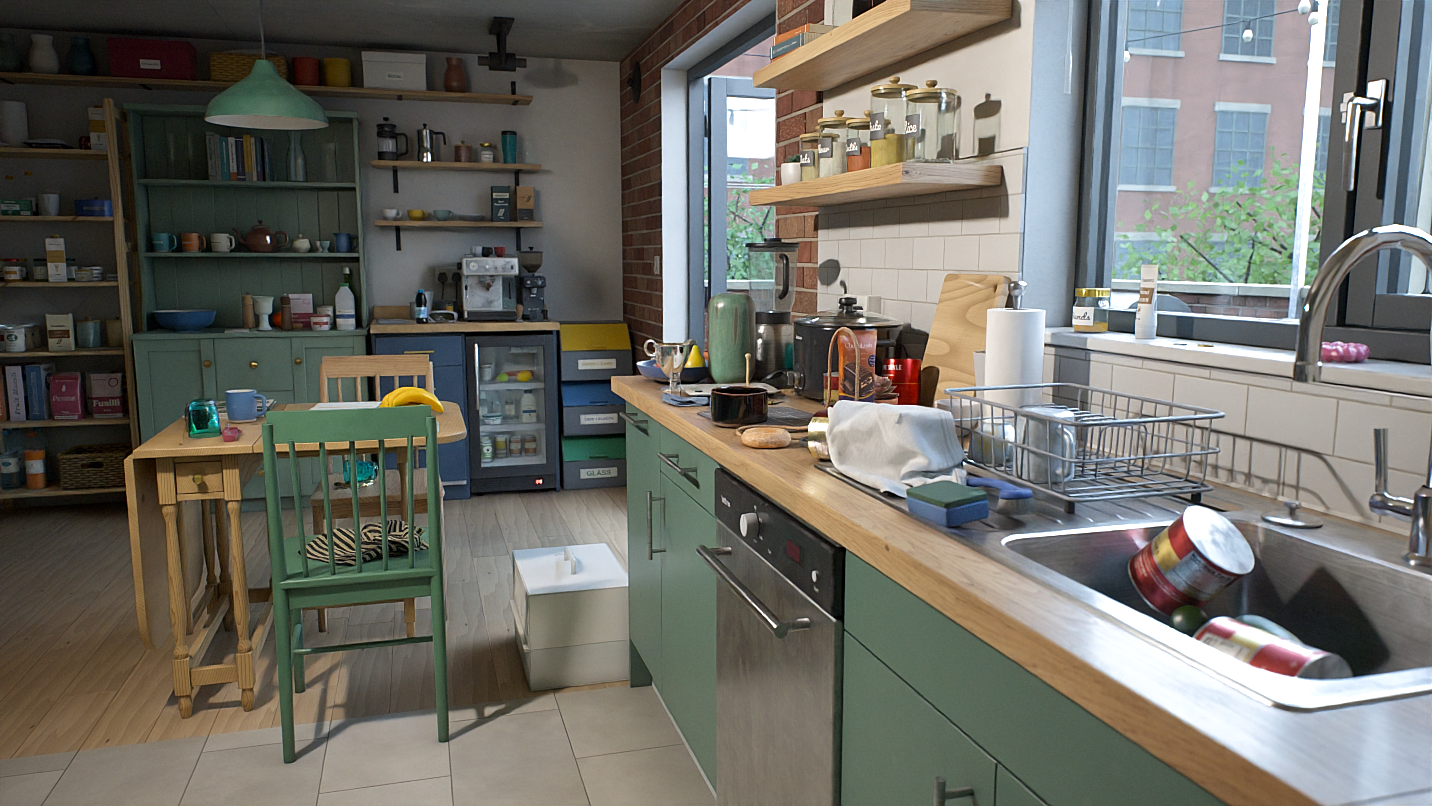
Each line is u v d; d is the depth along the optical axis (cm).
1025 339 179.9
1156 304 173.7
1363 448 129.2
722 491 194.4
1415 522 111.7
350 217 537.7
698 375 267.0
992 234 209.6
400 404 315.8
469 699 292.5
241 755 259.5
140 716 281.5
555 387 542.4
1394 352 138.4
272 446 243.7
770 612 156.3
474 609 367.1
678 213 488.6
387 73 519.2
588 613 299.3
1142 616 95.1
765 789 178.0
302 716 281.6
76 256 507.8
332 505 340.9
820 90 289.2
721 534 197.7
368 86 517.5
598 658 302.1
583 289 581.2
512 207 563.9
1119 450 174.3
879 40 222.4
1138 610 128.7
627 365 554.3
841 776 148.6
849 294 269.8
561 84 562.2
